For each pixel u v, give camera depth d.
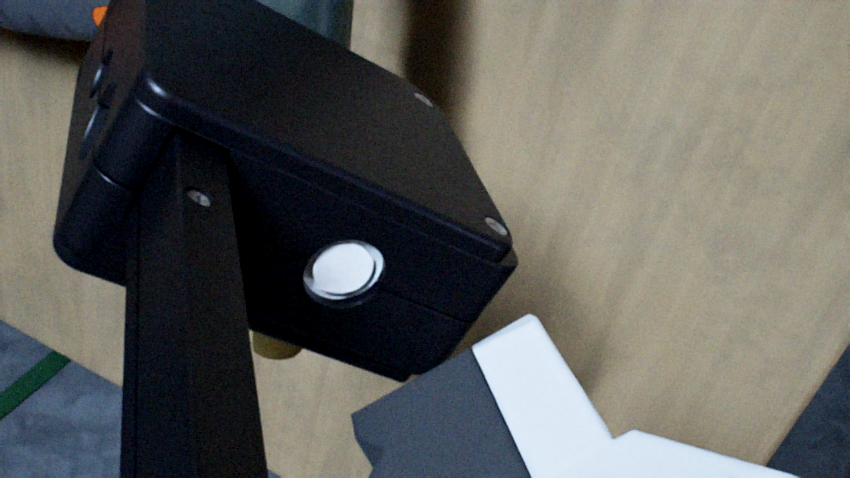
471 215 0.111
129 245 0.091
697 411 0.253
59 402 0.664
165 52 0.097
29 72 0.300
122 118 0.092
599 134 0.225
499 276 0.112
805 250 0.217
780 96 0.202
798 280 0.221
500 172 0.242
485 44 0.226
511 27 0.221
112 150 0.093
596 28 0.212
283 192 0.099
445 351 0.117
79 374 0.686
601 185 0.231
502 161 0.240
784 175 0.210
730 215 0.221
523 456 0.054
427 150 0.121
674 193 0.224
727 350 0.239
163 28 0.102
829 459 0.775
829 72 0.195
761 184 0.214
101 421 0.659
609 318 0.250
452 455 0.057
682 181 0.222
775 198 0.214
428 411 0.062
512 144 0.237
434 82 0.237
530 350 0.062
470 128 0.240
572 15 0.213
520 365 0.061
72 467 0.627
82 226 0.096
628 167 0.226
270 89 0.106
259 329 0.108
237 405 0.064
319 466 0.337
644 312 0.244
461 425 0.059
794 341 0.230
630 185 0.228
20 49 0.297
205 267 0.075
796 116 0.203
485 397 0.060
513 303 0.262
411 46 0.235
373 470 0.059
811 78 0.197
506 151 0.238
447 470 0.056
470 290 0.112
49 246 0.342
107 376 0.368
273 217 0.100
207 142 0.094
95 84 0.115
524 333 0.064
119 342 0.353
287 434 0.336
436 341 0.115
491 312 0.267
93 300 0.347
